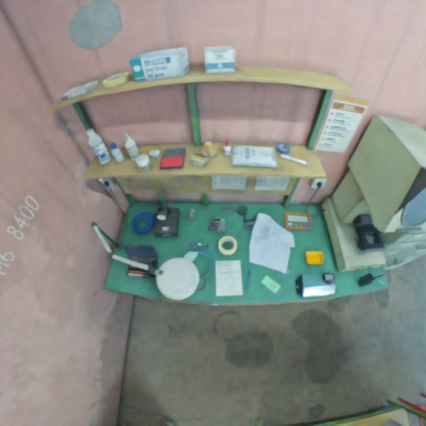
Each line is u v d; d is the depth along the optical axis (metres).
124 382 1.213
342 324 1.391
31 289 0.619
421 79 0.473
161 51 0.521
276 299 0.948
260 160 0.801
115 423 0.953
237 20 0.476
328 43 0.486
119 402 1.092
